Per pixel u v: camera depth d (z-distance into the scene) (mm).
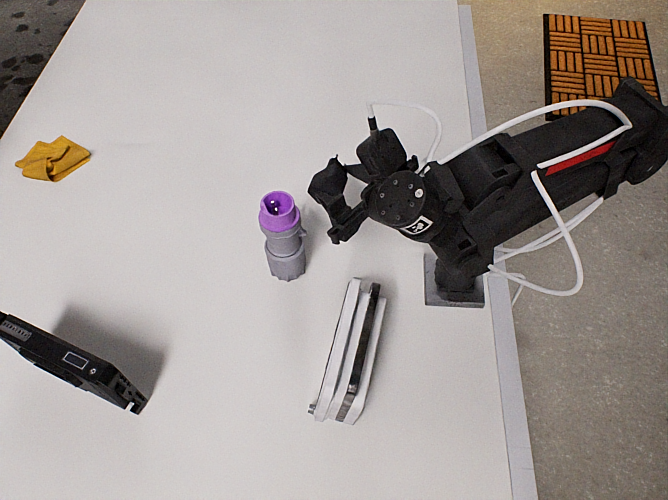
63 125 1020
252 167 944
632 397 1403
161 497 633
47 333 637
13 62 2324
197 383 714
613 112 544
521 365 1462
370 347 631
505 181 562
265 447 664
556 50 2251
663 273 1620
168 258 834
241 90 1068
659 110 605
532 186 606
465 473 640
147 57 1139
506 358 727
